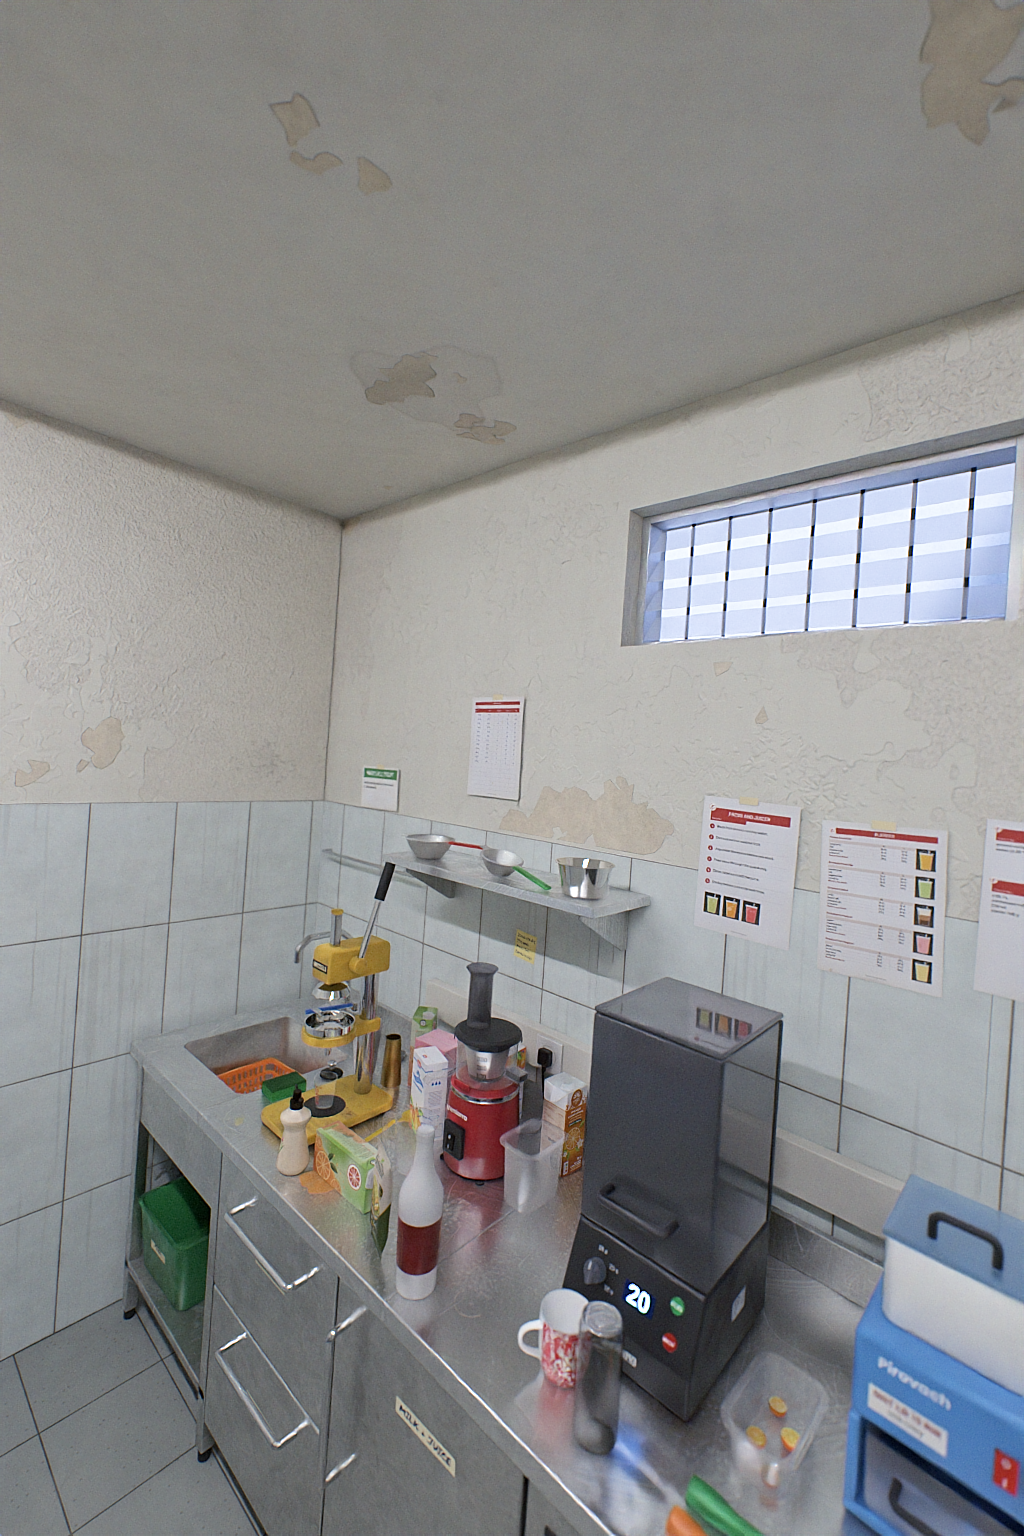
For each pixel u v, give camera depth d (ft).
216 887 7.411
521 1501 3.104
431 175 3.238
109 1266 6.786
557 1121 5.030
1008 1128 3.585
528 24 2.537
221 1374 5.141
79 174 3.374
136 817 6.765
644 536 5.597
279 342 4.699
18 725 6.017
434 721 7.026
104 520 6.442
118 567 6.552
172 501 6.891
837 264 3.629
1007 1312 2.602
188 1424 5.690
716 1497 2.787
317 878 8.357
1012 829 3.629
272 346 4.754
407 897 7.159
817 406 4.475
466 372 4.916
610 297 4.011
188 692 7.105
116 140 3.163
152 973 6.954
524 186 3.265
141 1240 6.699
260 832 7.764
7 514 5.882
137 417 5.989
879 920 4.051
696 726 4.969
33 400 5.802
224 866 7.466
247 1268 4.943
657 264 3.719
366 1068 5.779
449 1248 4.203
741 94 2.747
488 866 5.561
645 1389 3.312
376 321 4.391
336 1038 5.378
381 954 5.765
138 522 6.664
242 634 7.511
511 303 4.125
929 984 3.858
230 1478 5.300
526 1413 3.187
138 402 5.710
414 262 3.830
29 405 5.900
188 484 7.000
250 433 6.156
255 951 7.791
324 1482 3.961
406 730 7.343
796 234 3.445
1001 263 3.545
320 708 8.295
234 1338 5.027
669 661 5.150
